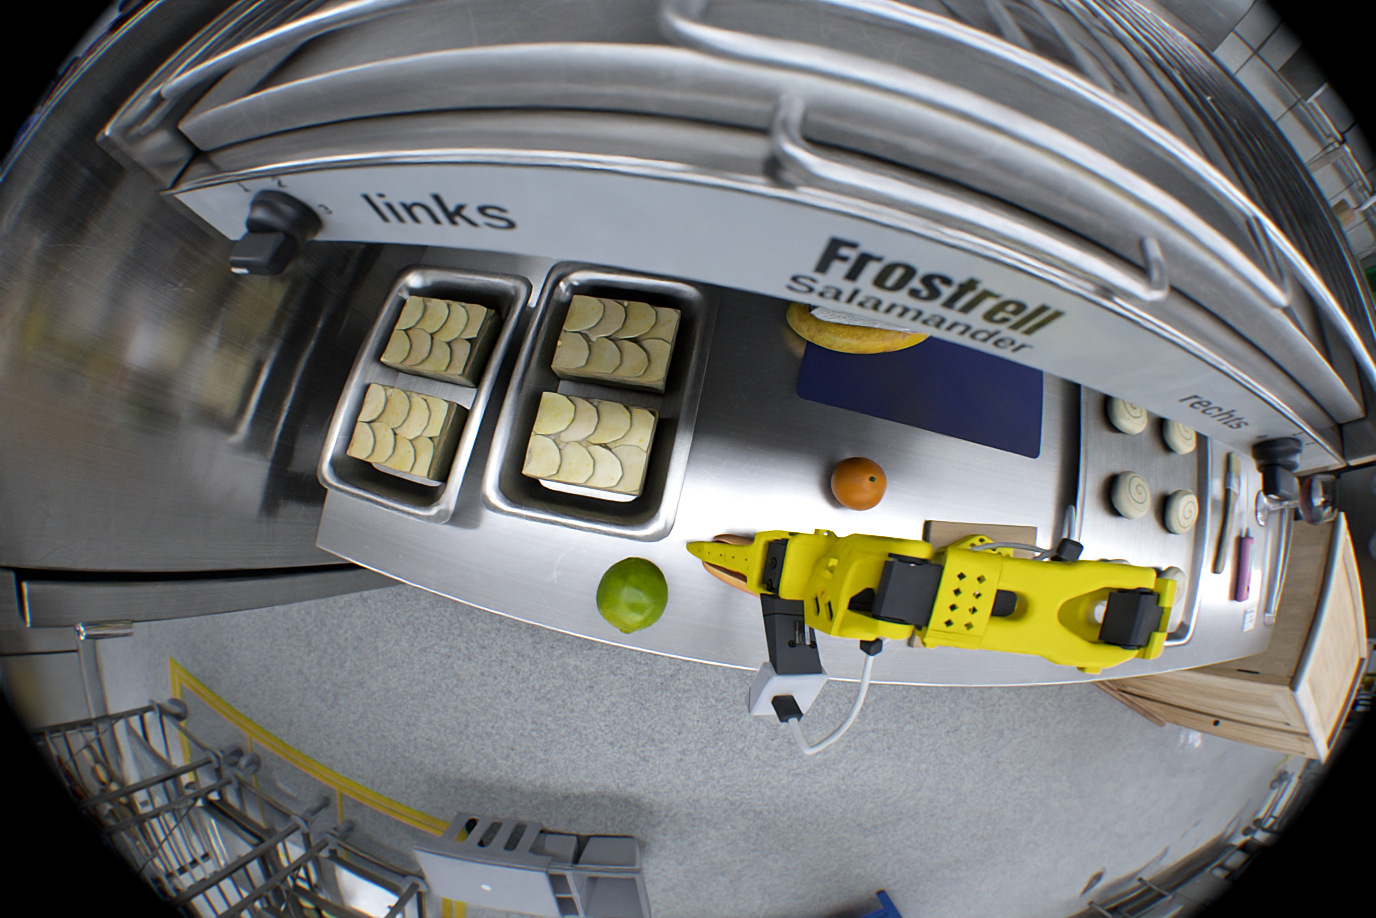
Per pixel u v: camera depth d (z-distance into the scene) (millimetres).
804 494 424
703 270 129
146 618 200
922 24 54
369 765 1054
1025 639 177
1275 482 100
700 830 1058
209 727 993
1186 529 395
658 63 77
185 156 94
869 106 78
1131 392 124
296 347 376
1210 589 397
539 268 472
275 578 388
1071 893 832
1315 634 268
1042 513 423
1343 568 319
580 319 413
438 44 103
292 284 345
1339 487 638
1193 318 89
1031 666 383
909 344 436
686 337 434
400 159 94
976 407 445
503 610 392
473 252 476
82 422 145
